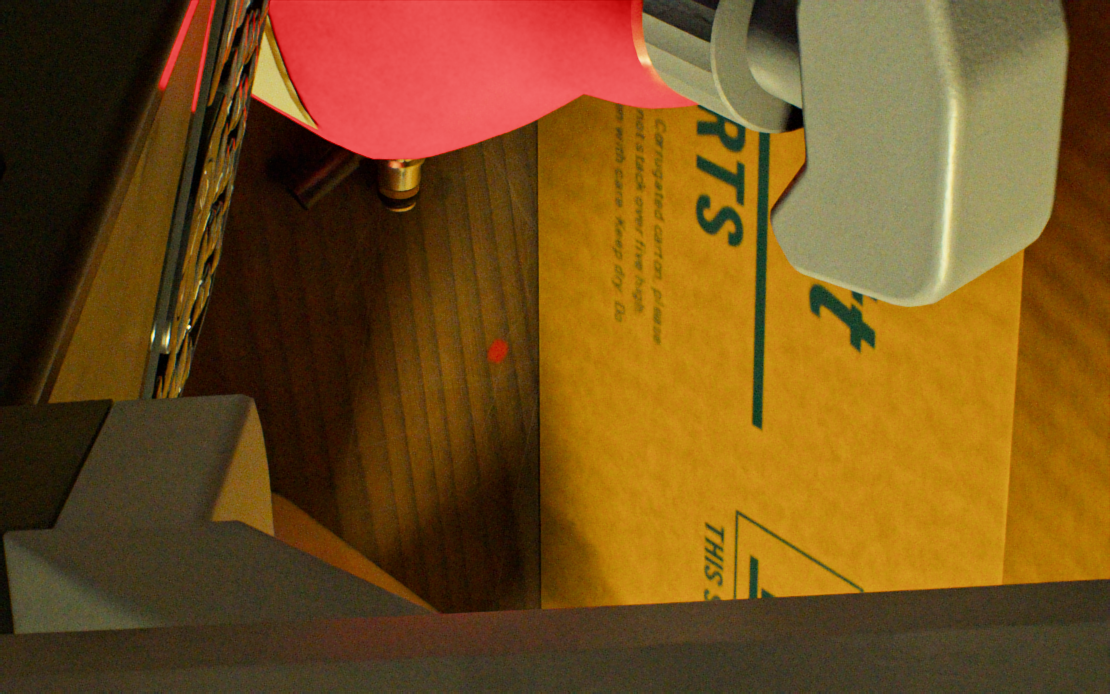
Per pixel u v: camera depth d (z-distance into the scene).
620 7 0.508
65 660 0.065
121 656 0.065
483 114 0.565
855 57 0.471
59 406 0.115
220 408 0.113
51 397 0.156
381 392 0.784
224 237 0.740
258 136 0.735
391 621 0.068
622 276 0.767
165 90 0.191
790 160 0.701
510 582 0.833
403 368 0.786
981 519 0.680
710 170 0.725
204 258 0.275
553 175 0.779
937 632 0.063
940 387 0.679
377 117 0.578
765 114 0.505
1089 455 0.629
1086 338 0.623
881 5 0.459
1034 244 0.640
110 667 0.064
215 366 0.752
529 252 0.797
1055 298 0.634
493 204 0.784
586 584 0.817
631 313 0.768
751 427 0.740
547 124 0.776
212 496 0.104
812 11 0.474
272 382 0.763
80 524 0.101
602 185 0.763
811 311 0.709
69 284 0.152
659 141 0.739
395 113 0.574
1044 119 0.473
